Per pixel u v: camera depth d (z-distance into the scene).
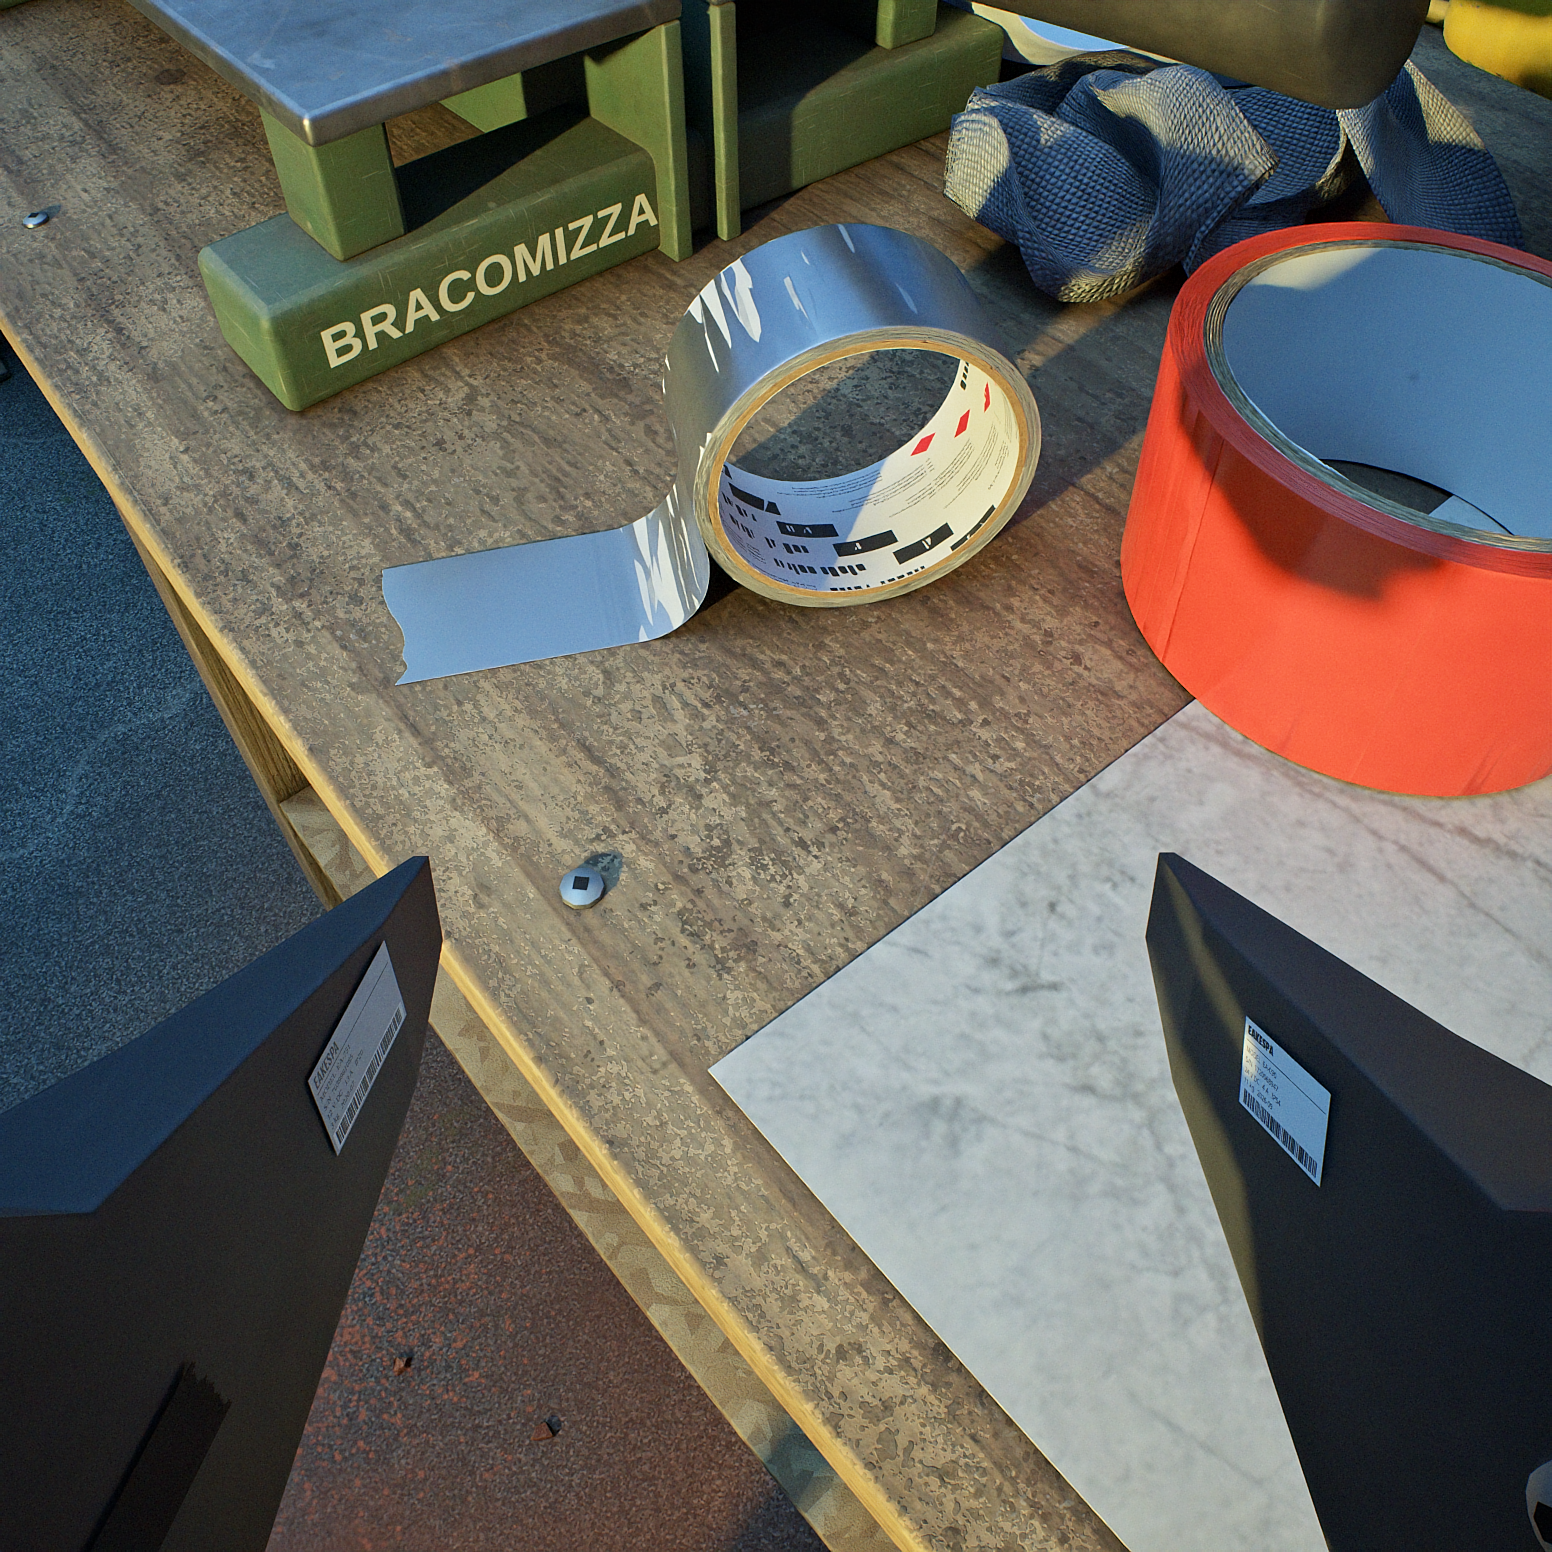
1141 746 0.250
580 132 0.339
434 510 0.293
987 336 0.231
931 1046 0.213
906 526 0.277
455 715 0.257
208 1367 0.085
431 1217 1.042
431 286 0.314
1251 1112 0.102
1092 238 0.328
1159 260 0.331
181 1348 0.081
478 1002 0.226
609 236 0.340
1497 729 0.224
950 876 0.235
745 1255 0.195
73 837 1.265
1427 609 0.207
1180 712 0.255
